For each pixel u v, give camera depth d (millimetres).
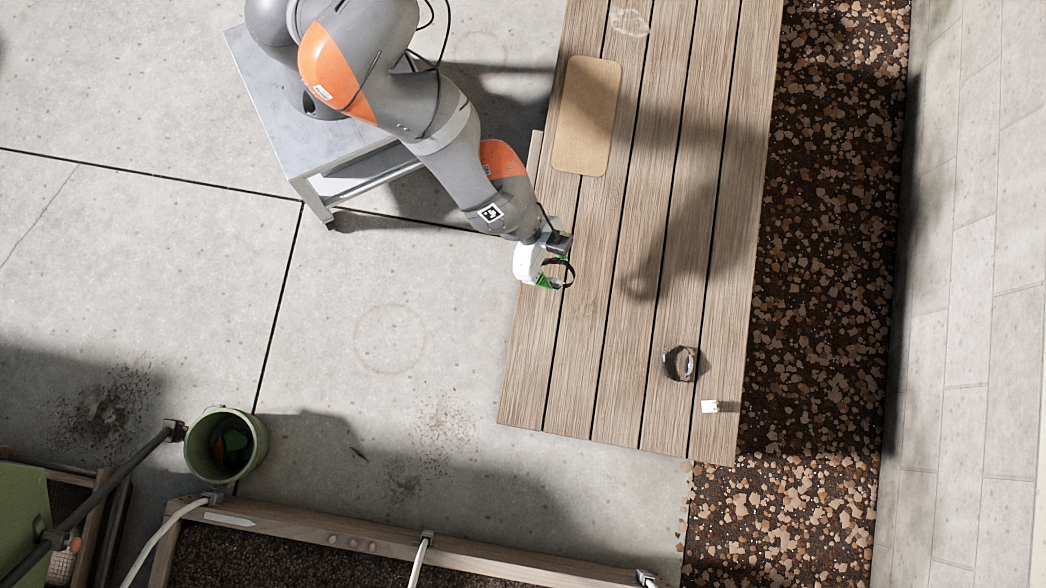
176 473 2393
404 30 1371
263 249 2542
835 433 2450
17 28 2691
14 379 2443
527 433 2434
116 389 2442
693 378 1937
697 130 2073
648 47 2121
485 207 1545
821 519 2393
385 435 2426
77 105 2635
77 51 2676
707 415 1919
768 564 2363
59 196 2568
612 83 2094
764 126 2078
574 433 1904
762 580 2356
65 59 2669
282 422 2430
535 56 2700
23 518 1744
